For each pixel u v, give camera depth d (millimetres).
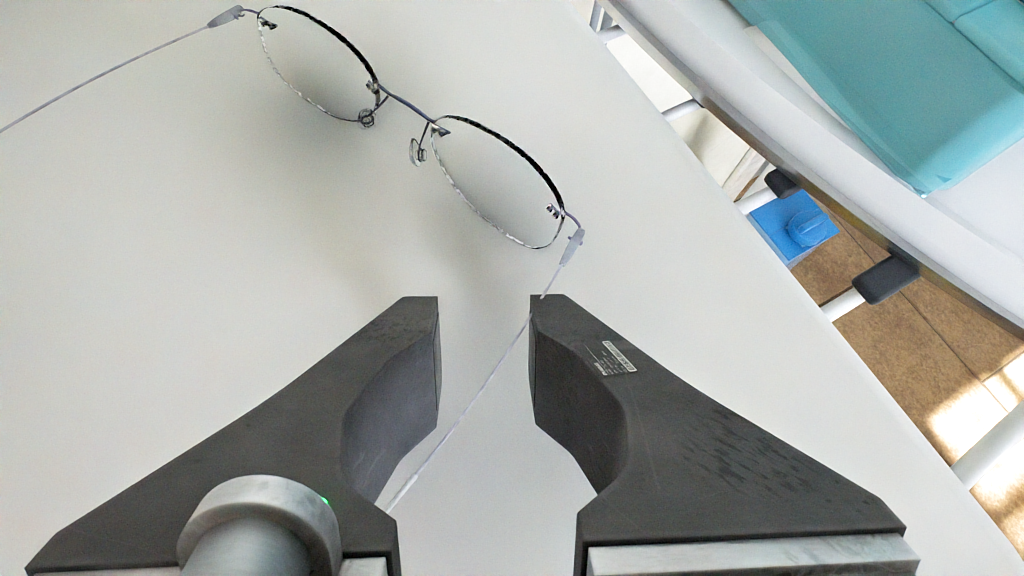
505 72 199
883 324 1137
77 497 136
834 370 161
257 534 55
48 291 157
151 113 183
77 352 150
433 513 140
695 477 78
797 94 196
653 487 76
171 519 70
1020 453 1046
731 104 214
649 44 225
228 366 151
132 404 146
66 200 169
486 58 202
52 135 178
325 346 155
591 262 171
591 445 109
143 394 147
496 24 209
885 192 187
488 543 138
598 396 103
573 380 114
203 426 145
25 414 143
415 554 136
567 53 205
